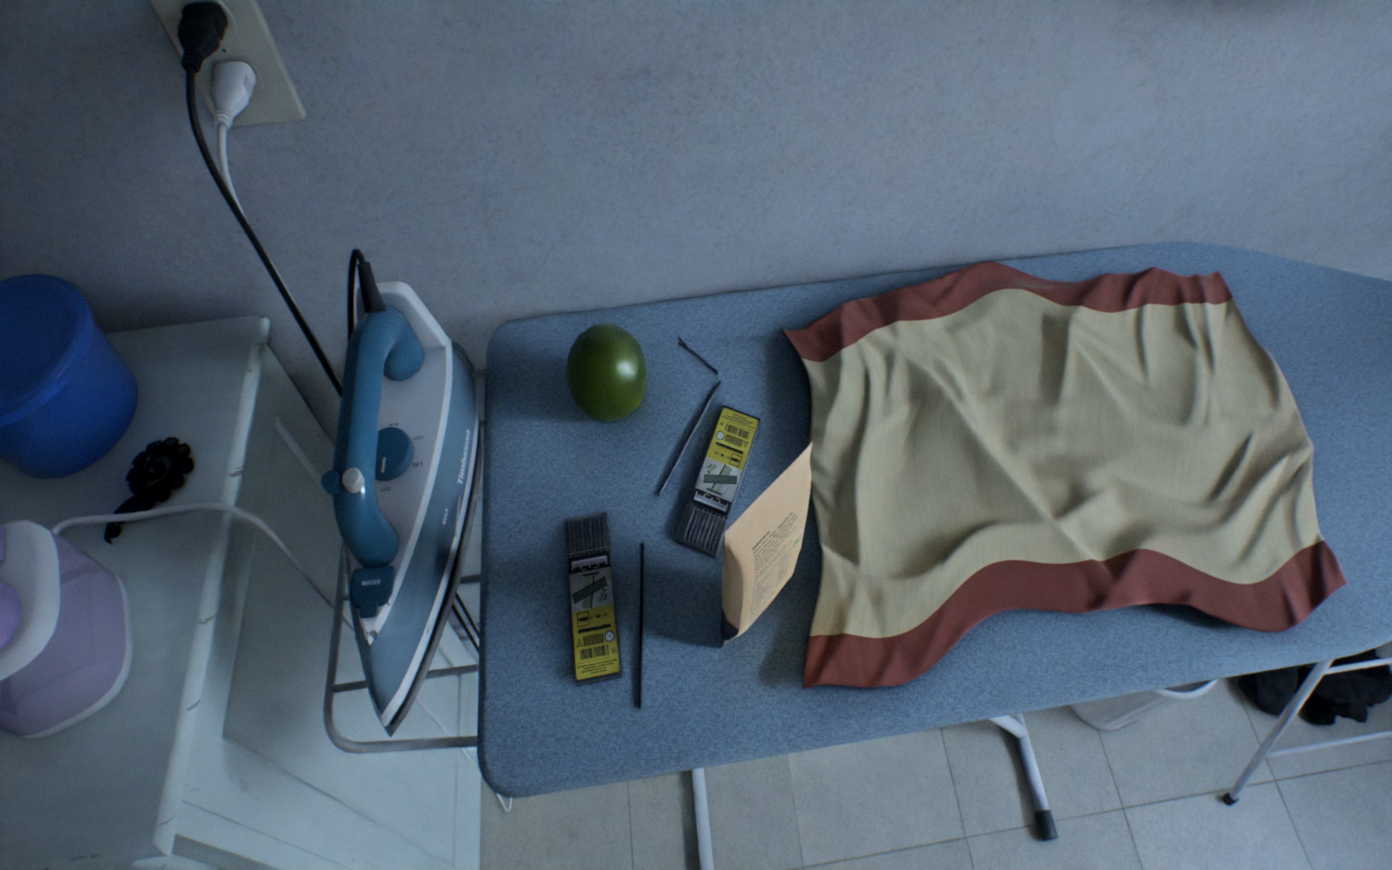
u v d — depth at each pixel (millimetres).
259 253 578
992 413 694
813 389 697
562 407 709
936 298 746
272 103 593
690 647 608
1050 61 671
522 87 620
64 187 627
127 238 671
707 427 699
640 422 701
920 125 703
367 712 933
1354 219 886
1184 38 672
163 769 545
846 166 726
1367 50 710
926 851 1353
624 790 1399
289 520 781
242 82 557
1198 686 1253
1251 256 794
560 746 573
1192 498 655
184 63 507
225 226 677
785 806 1387
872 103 678
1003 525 630
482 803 1388
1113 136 743
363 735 915
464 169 669
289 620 762
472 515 673
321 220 687
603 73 621
